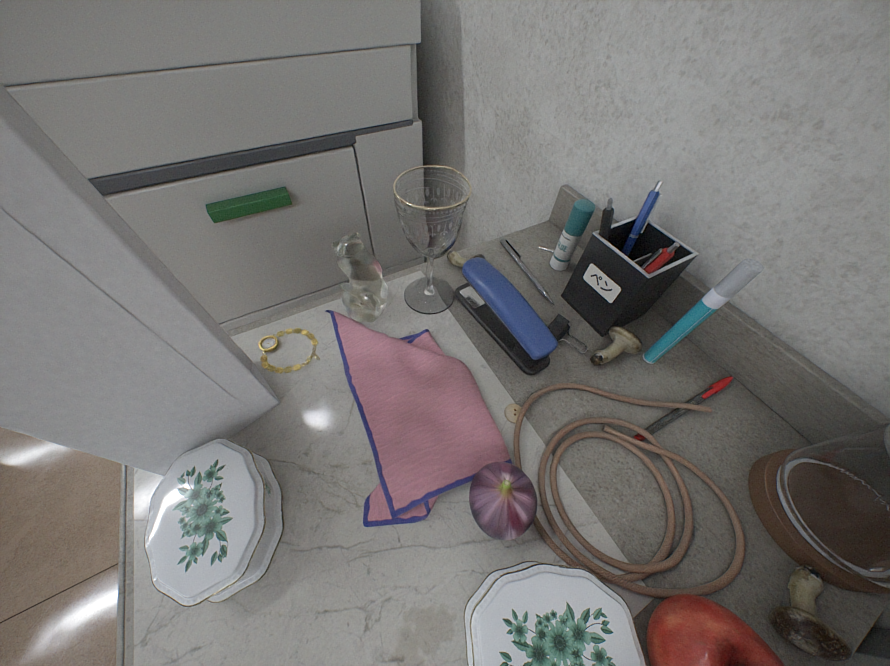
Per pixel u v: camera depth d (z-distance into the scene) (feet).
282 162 1.903
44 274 0.463
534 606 0.667
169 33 1.341
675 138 1.083
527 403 1.044
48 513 2.898
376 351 1.135
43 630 2.454
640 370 1.169
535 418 1.046
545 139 1.561
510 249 1.503
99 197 0.598
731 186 0.999
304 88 1.695
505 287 1.129
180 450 0.861
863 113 0.738
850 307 0.872
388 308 1.291
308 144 1.898
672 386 1.135
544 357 1.122
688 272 1.203
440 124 2.344
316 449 0.960
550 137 1.531
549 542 0.829
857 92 0.735
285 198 1.977
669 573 0.817
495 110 1.789
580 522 0.873
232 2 1.363
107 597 2.579
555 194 1.636
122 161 1.558
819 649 0.687
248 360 1.093
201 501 0.755
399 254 2.908
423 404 1.030
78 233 0.463
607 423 1.046
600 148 1.331
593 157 1.374
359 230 2.511
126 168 1.583
